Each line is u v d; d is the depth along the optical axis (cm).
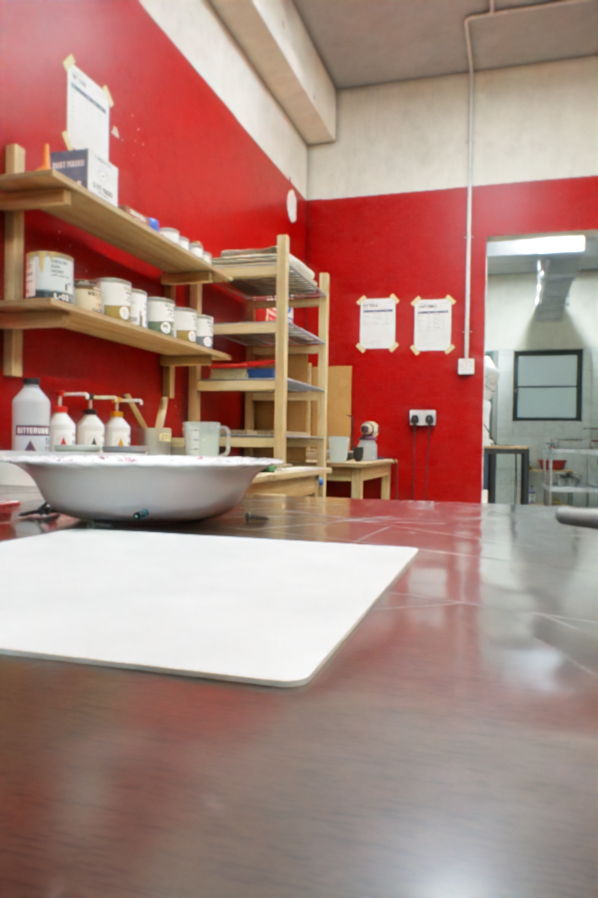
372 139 419.2
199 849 11.0
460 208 404.6
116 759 14.0
